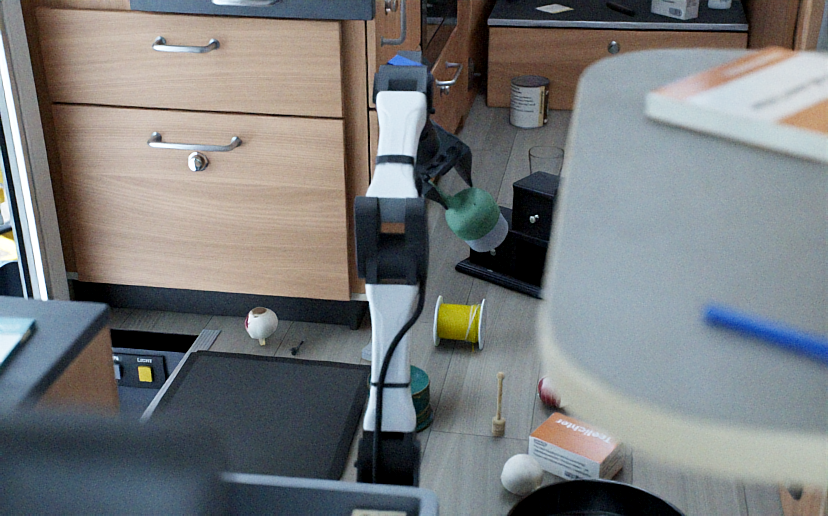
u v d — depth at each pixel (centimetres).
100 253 205.6
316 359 197.3
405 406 148.8
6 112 188.4
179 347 207.6
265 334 197.7
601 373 52.3
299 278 200.3
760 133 78.7
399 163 147.1
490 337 203.5
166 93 189.8
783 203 69.8
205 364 195.2
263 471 167.7
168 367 210.0
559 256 63.5
